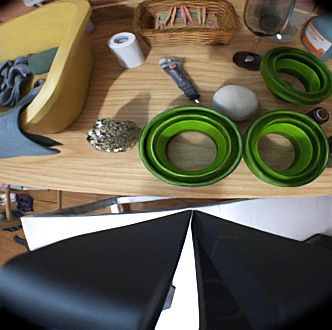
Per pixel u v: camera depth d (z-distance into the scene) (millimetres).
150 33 289
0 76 353
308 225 368
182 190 313
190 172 282
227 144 257
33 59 317
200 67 334
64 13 261
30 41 330
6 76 344
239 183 303
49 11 249
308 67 267
